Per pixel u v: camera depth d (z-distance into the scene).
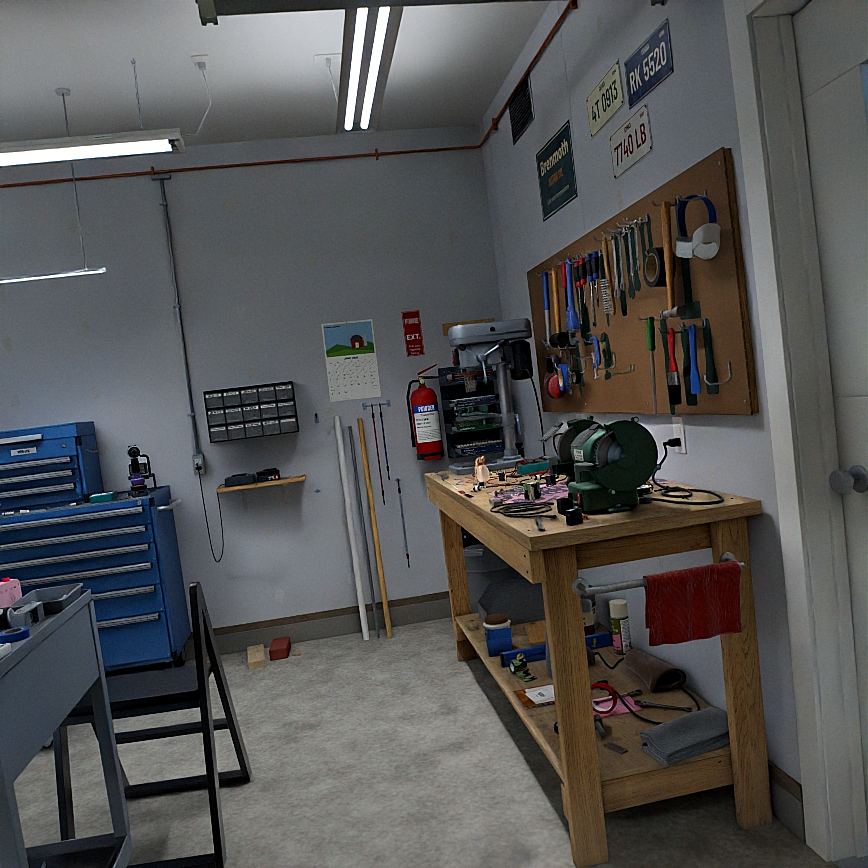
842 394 1.742
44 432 3.630
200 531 4.090
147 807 2.530
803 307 1.765
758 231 1.799
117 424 4.006
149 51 2.936
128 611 3.586
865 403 1.670
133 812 2.506
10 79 3.000
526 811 2.243
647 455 1.938
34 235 3.909
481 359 3.370
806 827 1.905
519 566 1.981
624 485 1.932
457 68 3.467
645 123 2.309
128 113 3.492
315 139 4.116
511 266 3.990
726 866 1.873
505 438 3.481
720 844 1.964
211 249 4.051
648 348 2.318
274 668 3.797
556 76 2.991
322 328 4.153
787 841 1.937
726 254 1.929
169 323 4.029
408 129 4.193
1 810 1.336
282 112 3.729
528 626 3.230
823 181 1.707
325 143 4.125
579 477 1.966
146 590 3.570
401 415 4.238
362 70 2.610
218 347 4.074
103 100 3.316
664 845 1.993
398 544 4.261
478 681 3.307
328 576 4.206
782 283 1.757
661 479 2.483
